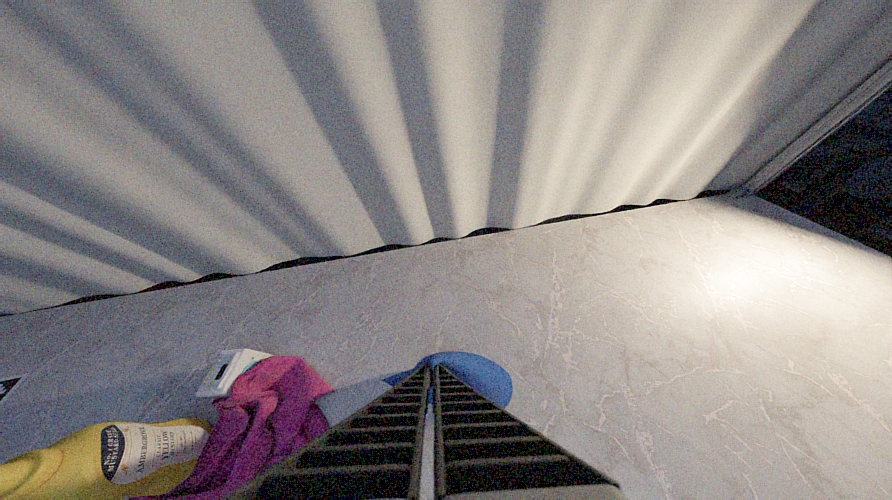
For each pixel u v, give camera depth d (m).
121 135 0.319
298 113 0.336
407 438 0.080
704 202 0.670
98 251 0.459
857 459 0.294
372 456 0.070
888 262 0.495
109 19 0.232
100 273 0.491
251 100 0.308
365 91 0.320
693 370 0.373
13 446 0.352
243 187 0.407
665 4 0.317
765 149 0.595
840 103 0.490
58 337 0.477
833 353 0.380
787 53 0.407
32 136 0.289
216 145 0.344
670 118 0.457
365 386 0.383
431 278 0.531
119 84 0.276
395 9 0.266
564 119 0.409
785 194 1.173
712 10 0.324
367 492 0.060
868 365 0.365
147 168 0.358
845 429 0.315
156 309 0.513
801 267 0.498
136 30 0.240
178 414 0.369
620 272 0.515
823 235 0.558
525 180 0.500
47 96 0.275
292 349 0.433
